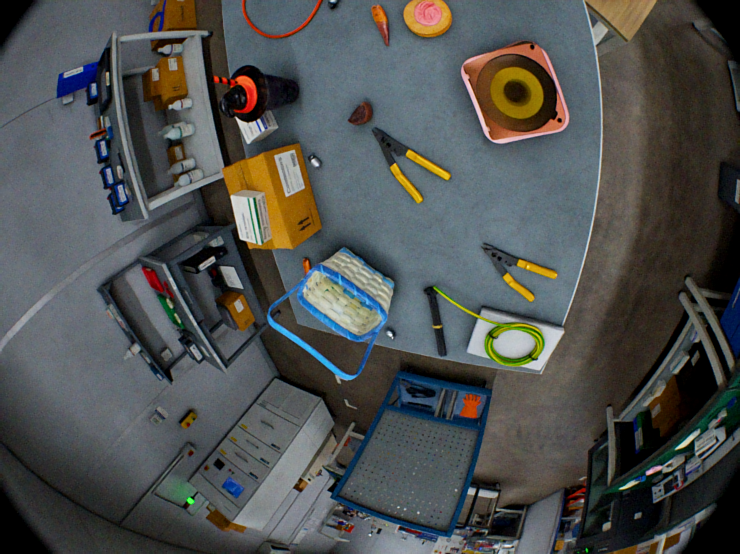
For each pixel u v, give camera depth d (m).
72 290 1.063
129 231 1.481
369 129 0.439
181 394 1.946
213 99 1.449
